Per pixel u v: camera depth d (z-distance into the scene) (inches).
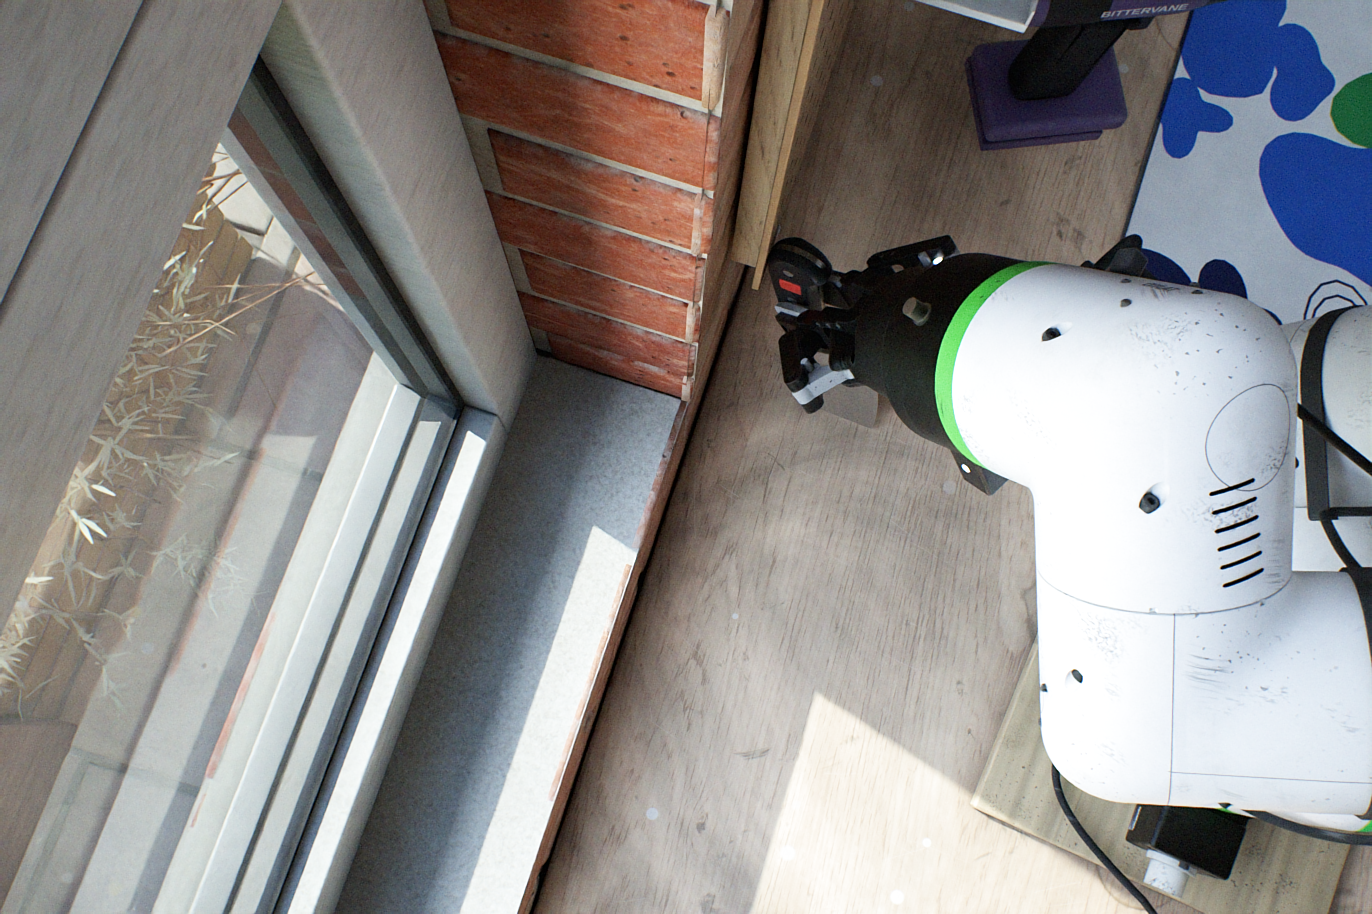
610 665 38.19
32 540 12.60
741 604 39.34
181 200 13.37
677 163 21.18
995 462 23.44
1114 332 20.45
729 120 21.31
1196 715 21.15
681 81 18.56
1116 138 43.11
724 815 38.00
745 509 39.97
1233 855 35.07
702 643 39.05
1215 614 20.64
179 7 12.16
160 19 11.90
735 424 40.54
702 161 20.82
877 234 42.07
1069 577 21.58
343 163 18.86
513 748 33.61
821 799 38.20
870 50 43.48
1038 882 37.91
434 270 23.24
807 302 31.55
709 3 16.61
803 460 40.37
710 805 38.05
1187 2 34.12
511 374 33.02
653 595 39.30
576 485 35.16
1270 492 20.38
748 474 40.21
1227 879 37.54
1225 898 37.43
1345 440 29.96
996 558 39.93
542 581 34.57
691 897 37.48
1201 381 19.53
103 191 11.88
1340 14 44.31
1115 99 40.20
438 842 33.05
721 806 38.05
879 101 43.09
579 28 18.01
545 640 34.24
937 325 24.30
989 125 39.99
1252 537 20.40
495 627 34.26
